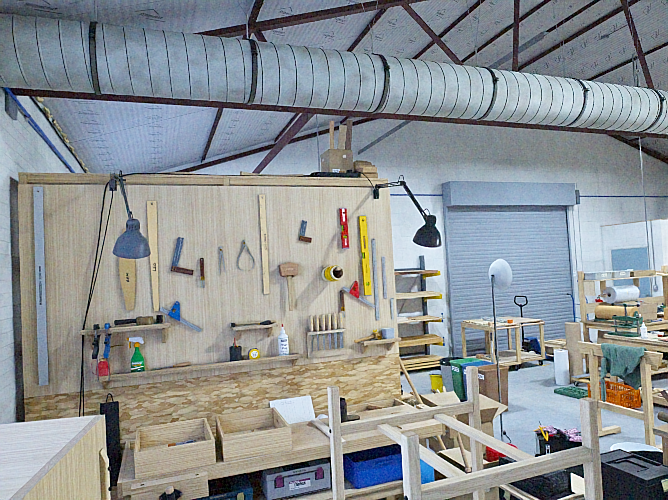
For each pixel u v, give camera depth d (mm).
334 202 3573
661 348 5689
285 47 2911
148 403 3057
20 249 2856
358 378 3564
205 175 3275
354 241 3612
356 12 3806
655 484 2445
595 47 8485
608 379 6854
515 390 6993
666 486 2451
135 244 2400
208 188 3260
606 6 7104
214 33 3421
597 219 10852
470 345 9406
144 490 2306
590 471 975
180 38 2682
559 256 10354
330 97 3048
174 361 3125
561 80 3664
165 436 2863
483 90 3365
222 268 3264
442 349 9265
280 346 3295
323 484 2905
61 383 2893
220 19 3465
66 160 4748
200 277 3197
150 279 3101
